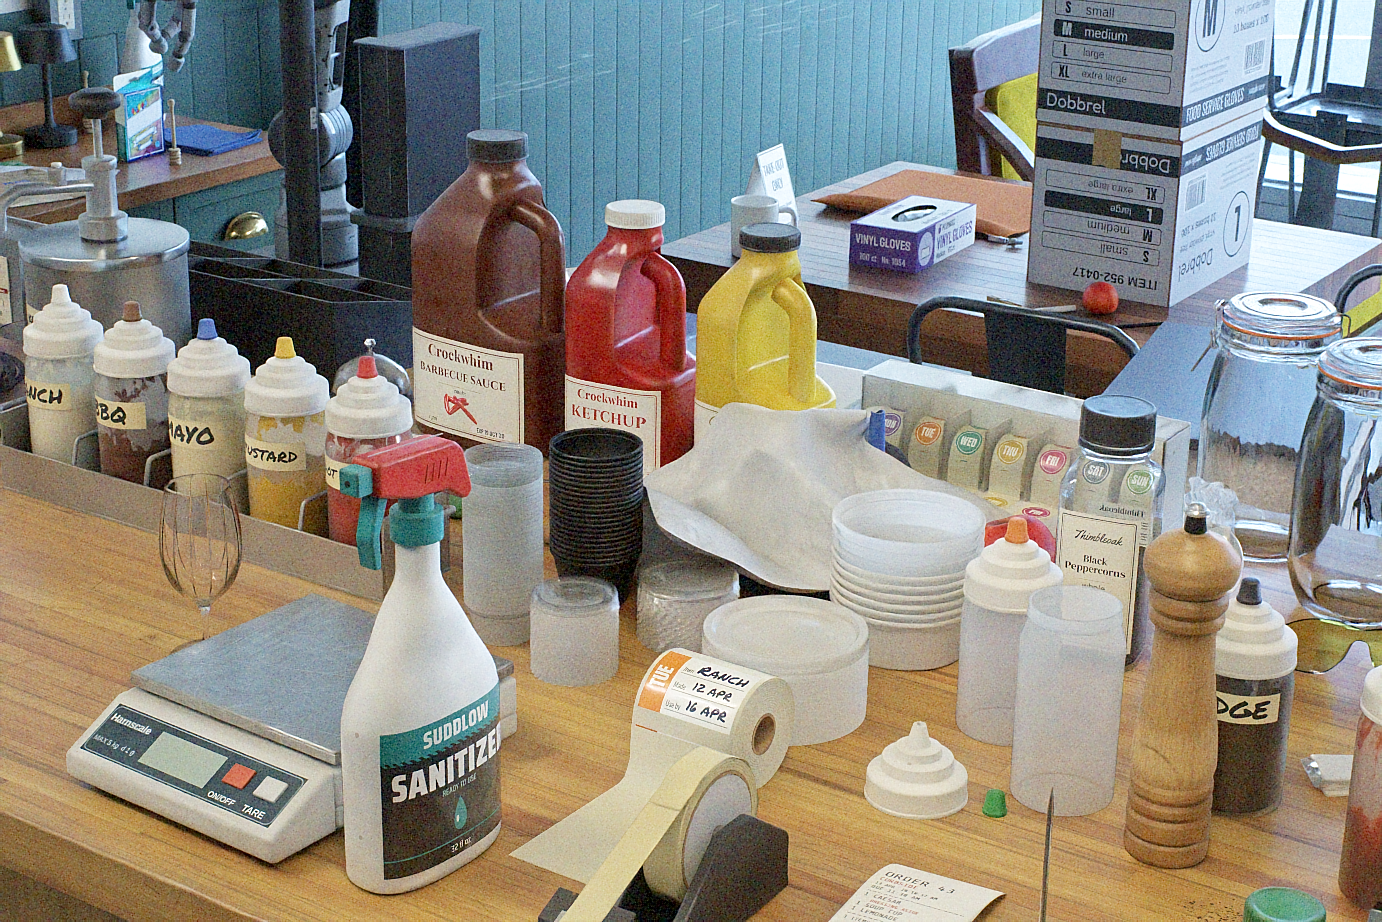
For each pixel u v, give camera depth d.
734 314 2.062
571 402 2.181
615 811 1.609
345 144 3.996
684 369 2.168
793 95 6.413
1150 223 3.833
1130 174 3.828
